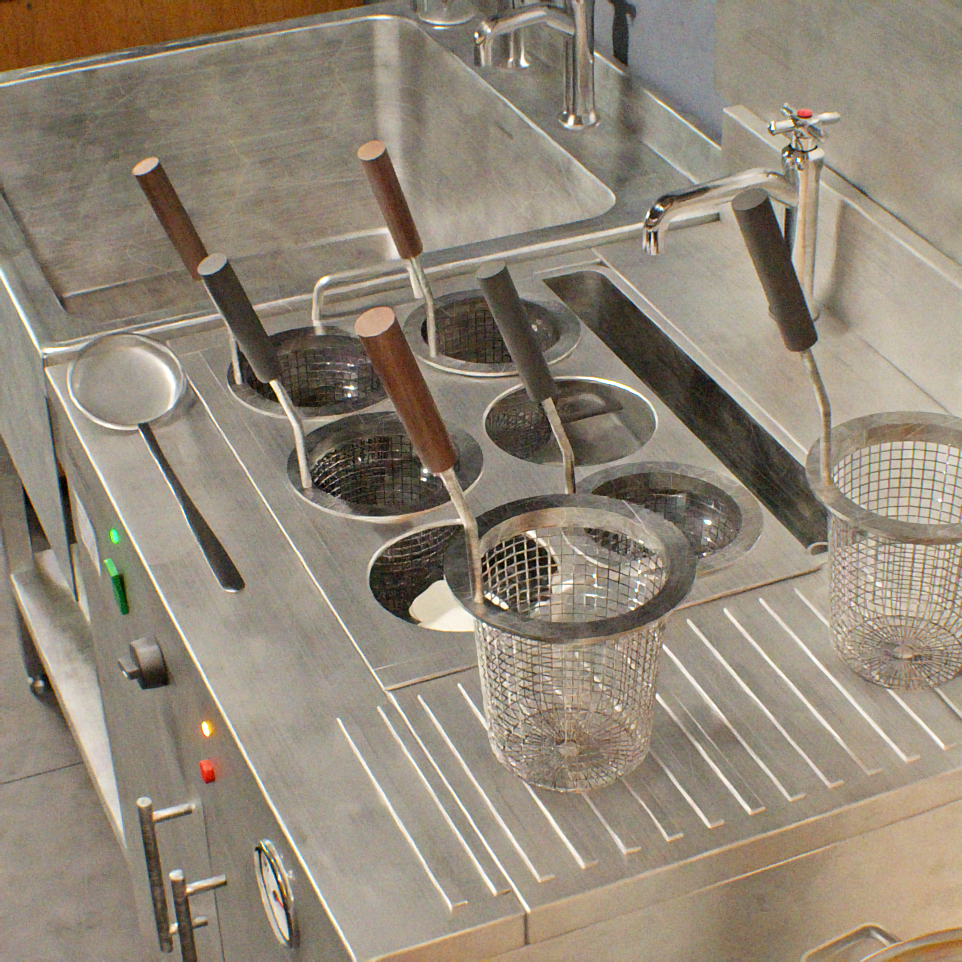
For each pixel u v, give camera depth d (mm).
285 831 1384
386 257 2670
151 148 2559
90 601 2020
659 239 1843
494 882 1334
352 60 2612
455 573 1350
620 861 1354
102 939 2485
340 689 1507
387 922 1311
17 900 2541
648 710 1389
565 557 1630
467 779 1424
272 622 1575
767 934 1424
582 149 2248
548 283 2029
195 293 2602
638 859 1355
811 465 1448
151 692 1792
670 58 2191
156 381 1876
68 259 2581
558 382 1942
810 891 1419
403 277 2013
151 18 2923
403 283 2015
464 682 1505
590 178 2195
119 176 2559
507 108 2360
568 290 2043
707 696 1486
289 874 1429
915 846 1442
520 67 2432
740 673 1507
